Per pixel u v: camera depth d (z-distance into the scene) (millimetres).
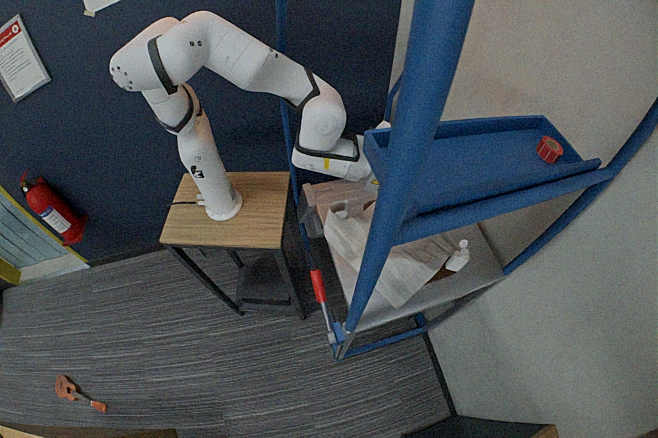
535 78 502
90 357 1400
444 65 116
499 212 298
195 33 326
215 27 348
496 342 875
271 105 1211
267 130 1324
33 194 920
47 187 1007
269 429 1283
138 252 1805
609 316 410
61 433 613
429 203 284
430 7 95
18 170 889
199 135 627
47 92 712
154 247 1816
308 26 936
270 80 457
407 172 183
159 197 1458
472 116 782
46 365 1292
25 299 1550
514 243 731
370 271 327
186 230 842
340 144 505
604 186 372
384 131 389
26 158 872
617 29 248
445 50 109
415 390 1401
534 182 316
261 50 386
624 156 308
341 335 720
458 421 1103
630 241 352
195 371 1440
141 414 1249
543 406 616
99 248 1632
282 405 1363
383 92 1305
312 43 1005
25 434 419
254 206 891
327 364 1497
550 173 315
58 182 1080
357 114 1389
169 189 1436
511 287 770
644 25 189
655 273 292
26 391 1125
